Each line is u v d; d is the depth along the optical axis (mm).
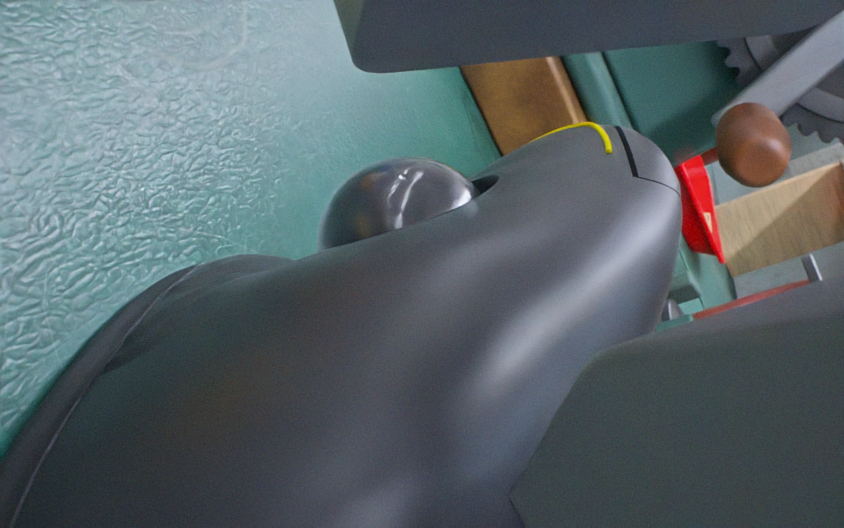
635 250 113
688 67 365
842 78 334
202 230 166
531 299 104
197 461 95
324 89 237
